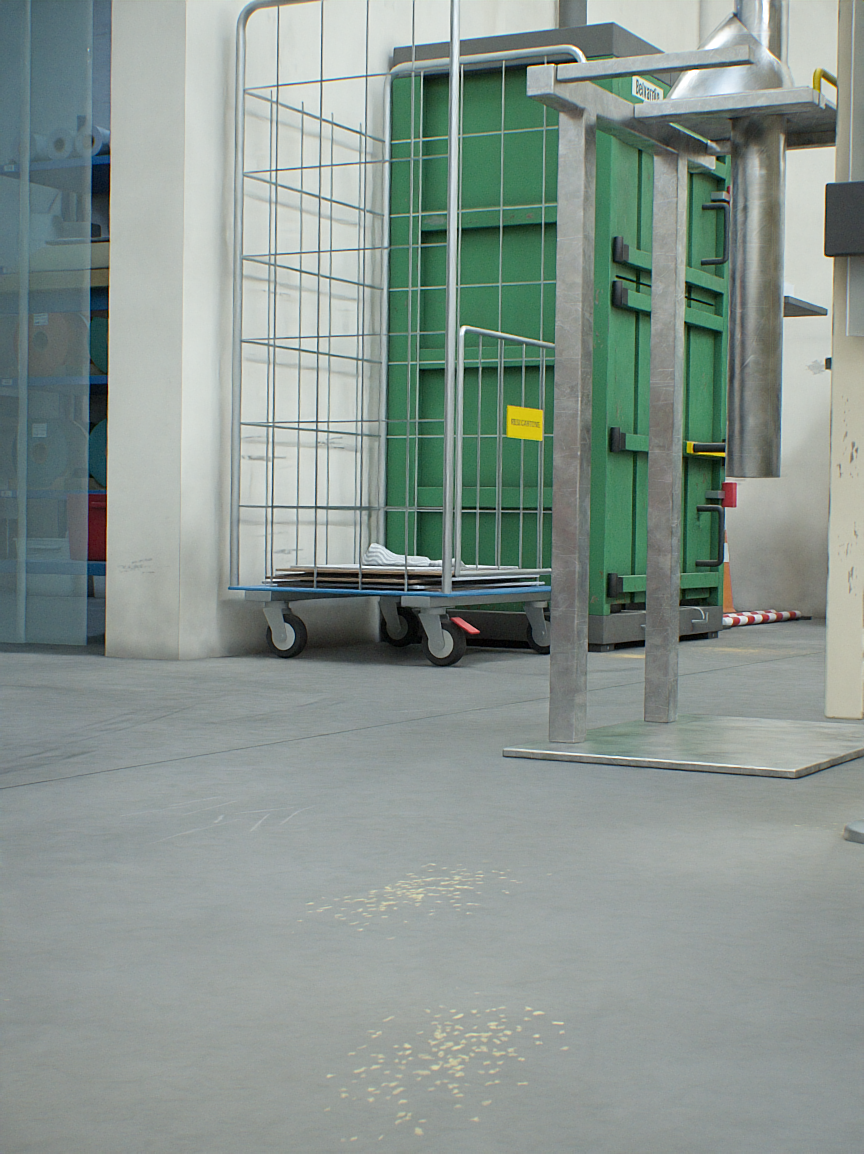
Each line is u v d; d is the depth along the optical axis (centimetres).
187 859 176.2
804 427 681.2
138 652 434.0
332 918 150.8
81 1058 110.5
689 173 525.5
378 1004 124.0
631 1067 110.3
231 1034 116.2
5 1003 122.8
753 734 279.6
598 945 142.4
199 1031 116.8
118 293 435.1
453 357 412.6
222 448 441.6
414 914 152.8
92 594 781.3
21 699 330.5
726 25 283.3
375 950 139.7
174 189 427.5
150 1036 115.5
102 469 760.8
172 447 428.8
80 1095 103.4
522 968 134.7
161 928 146.2
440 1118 100.3
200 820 199.3
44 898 157.1
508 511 480.4
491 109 492.4
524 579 490.1
